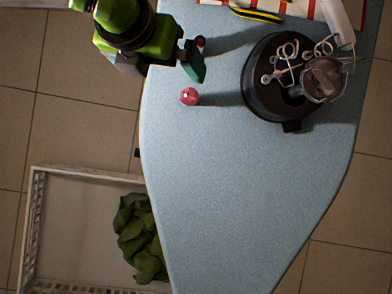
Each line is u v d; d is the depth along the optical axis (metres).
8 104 1.868
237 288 1.124
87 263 1.952
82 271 1.953
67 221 1.927
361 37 1.096
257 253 1.120
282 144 1.101
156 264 1.905
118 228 1.896
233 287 1.122
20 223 1.916
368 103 2.013
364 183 2.045
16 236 1.920
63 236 1.932
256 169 1.101
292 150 1.105
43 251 1.929
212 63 1.067
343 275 2.076
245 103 1.079
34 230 1.925
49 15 1.851
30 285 1.833
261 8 1.065
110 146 1.923
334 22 1.050
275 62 0.915
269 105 1.017
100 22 0.703
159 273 1.946
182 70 1.062
